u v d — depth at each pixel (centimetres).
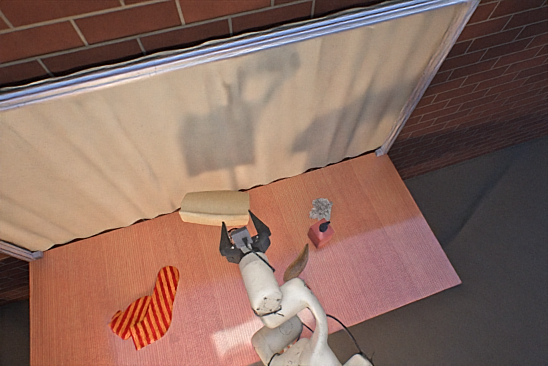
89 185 115.9
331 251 146.9
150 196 136.5
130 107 90.7
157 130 102.1
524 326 201.0
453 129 189.7
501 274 215.1
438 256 146.0
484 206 236.7
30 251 146.1
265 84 99.7
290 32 82.4
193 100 96.1
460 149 225.0
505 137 234.1
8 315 203.0
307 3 84.4
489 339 197.8
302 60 96.2
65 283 140.3
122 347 129.4
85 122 90.2
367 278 141.7
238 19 82.0
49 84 74.4
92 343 130.0
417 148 197.5
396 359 192.9
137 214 148.4
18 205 113.4
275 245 148.1
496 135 223.9
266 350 100.7
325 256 145.9
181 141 111.6
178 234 150.3
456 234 227.3
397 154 195.5
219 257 145.6
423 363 192.0
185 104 97.2
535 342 197.1
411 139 182.6
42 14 66.6
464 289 210.8
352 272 142.8
